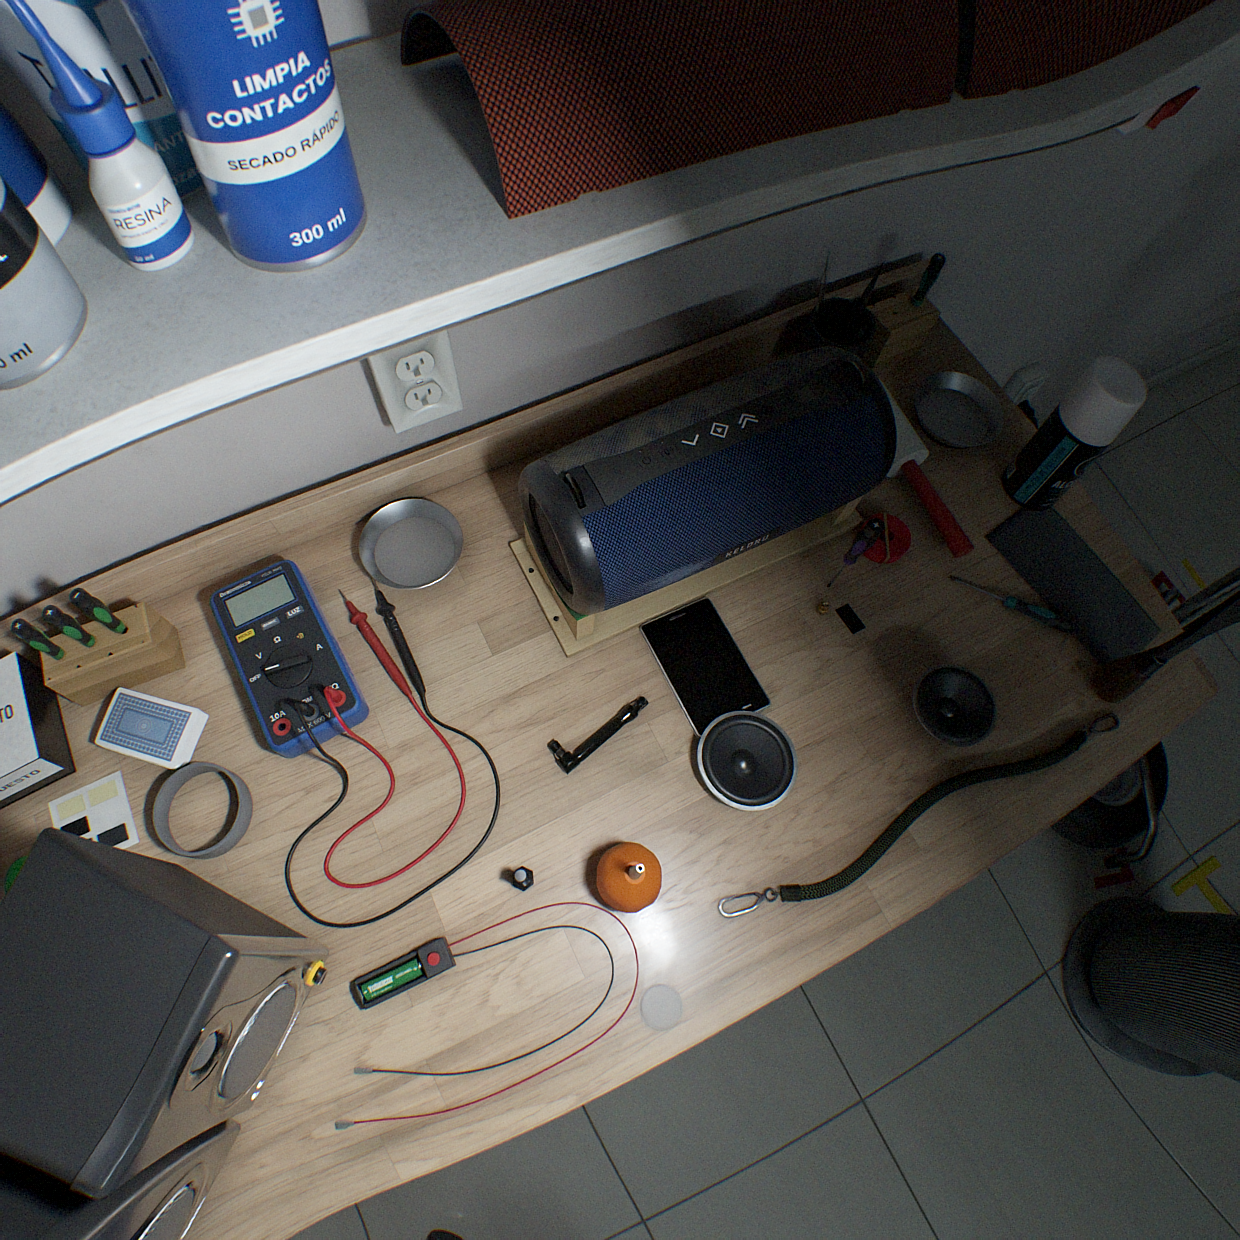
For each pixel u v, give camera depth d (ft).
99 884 1.436
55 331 0.978
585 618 2.244
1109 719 2.348
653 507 1.966
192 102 0.817
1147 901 4.622
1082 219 3.280
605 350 2.610
